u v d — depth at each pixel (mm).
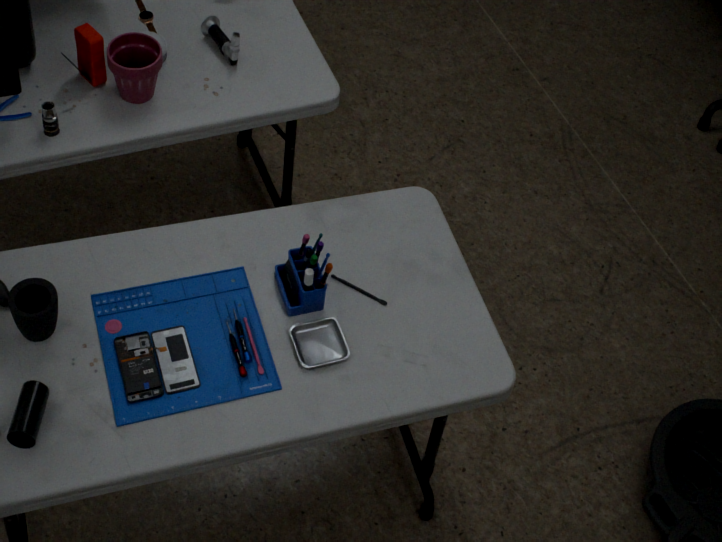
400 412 2175
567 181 3619
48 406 2081
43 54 2750
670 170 3721
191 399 2129
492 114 3797
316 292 2265
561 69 4016
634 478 2886
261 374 2184
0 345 2159
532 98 3883
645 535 2777
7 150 2513
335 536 2667
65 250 2339
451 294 2395
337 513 2709
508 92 3889
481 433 2918
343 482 2768
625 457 2926
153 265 2342
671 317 3278
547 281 3311
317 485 2753
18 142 2535
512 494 2807
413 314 2344
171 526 2630
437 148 3645
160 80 2741
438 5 4184
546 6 4271
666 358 3171
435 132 3697
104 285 2290
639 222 3533
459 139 3689
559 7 4278
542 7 4263
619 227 3506
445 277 2425
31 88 2661
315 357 2234
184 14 2929
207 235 2419
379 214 2528
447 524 2727
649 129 3852
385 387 2209
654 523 2634
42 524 2592
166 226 2421
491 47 4051
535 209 3512
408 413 2180
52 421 2061
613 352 3161
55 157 2532
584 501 2820
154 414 2096
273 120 2742
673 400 3073
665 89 4016
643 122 3873
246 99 2734
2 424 2043
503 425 2944
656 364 3151
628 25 4256
